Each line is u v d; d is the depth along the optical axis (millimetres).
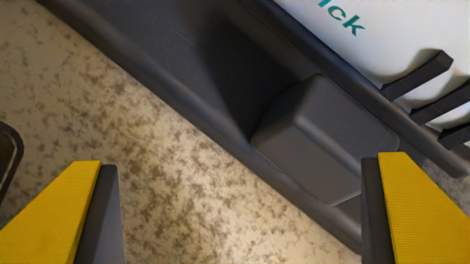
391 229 137
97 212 145
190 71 365
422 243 132
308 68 382
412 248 131
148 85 367
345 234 377
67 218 141
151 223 362
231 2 376
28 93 357
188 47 367
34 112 356
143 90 371
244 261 371
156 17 365
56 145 356
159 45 363
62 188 149
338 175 353
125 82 369
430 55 327
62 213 143
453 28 320
